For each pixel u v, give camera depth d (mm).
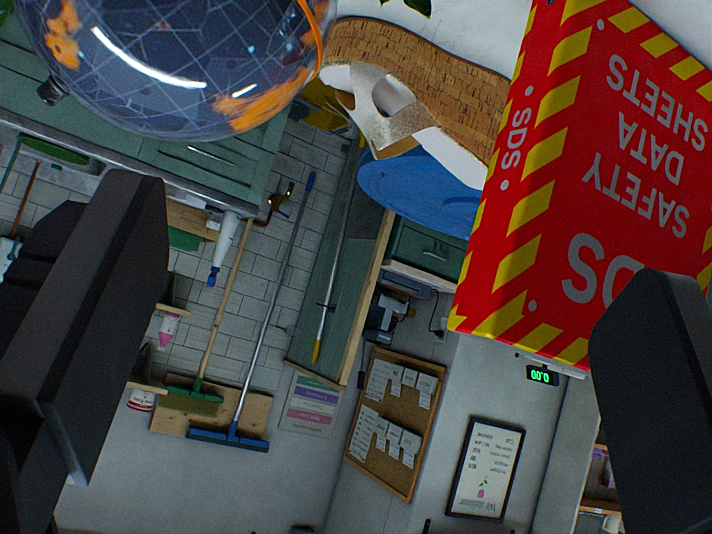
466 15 589
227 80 323
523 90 483
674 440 75
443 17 604
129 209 75
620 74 492
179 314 2524
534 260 450
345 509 2888
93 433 72
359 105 655
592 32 474
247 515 2819
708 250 561
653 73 513
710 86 556
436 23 619
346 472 2983
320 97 2512
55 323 63
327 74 669
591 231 480
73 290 66
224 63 314
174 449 2651
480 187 725
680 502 71
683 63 534
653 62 513
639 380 85
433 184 1270
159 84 315
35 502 61
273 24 315
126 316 77
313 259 2938
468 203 1284
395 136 649
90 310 64
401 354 2859
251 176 2130
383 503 2648
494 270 446
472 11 579
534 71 478
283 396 2890
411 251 2465
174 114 335
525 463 2757
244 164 2116
